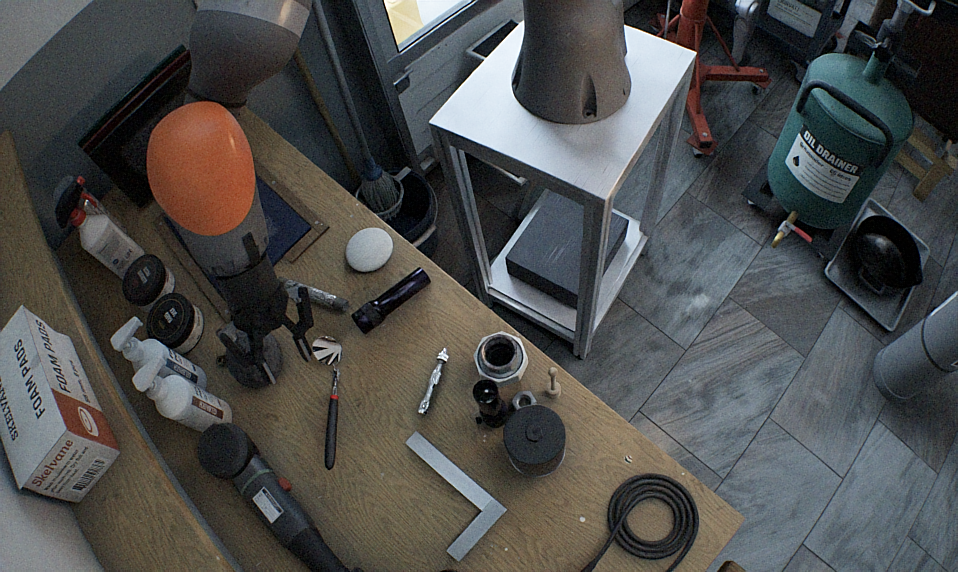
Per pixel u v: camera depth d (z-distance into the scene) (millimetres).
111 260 931
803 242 1873
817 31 1855
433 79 1774
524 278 1717
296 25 567
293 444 834
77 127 968
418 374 863
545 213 1716
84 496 483
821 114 1354
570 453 795
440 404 841
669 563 715
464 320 892
